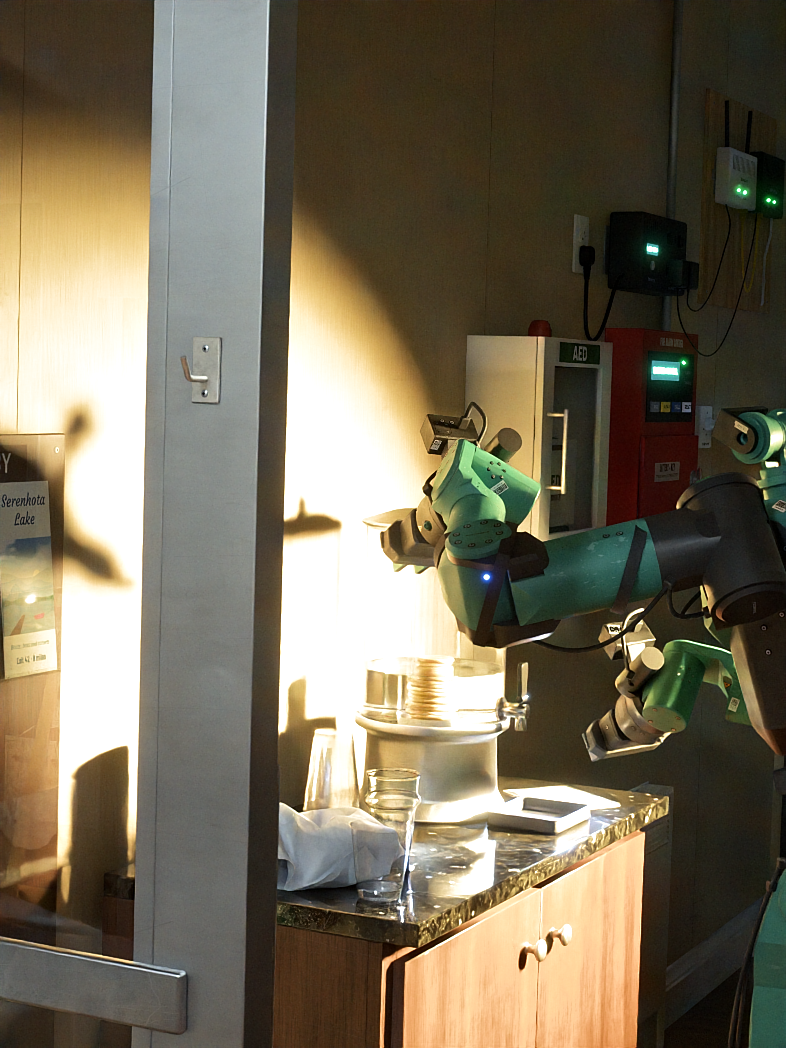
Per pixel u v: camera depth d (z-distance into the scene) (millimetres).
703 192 4701
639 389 4163
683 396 4398
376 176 3238
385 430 3319
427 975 2519
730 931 5222
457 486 2429
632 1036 3235
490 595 2235
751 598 2194
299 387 3053
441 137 3444
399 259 3329
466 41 3511
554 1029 2923
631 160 4276
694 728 4888
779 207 5100
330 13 3073
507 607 2264
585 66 4013
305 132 3025
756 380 5185
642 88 4311
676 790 4791
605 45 4103
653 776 4635
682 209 4589
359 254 3202
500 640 2264
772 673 2354
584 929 3010
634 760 4511
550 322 3926
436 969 2542
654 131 4393
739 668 2403
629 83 4239
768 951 2411
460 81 3499
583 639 4184
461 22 3489
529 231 3808
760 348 5201
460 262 3541
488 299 3657
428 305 3436
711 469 4889
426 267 3421
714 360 4863
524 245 3790
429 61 3386
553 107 3878
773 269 5265
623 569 2216
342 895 2547
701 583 2247
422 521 2583
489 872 2691
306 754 3139
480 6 3555
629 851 3170
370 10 3188
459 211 3526
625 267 4154
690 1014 4890
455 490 2429
